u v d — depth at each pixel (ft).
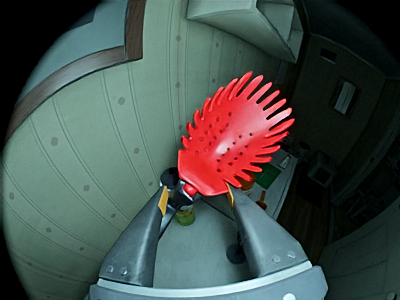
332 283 1.943
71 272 0.464
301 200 5.052
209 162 0.422
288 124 0.329
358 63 1.619
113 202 0.771
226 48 0.764
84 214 0.562
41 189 0.234
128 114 0.572
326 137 5.220
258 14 0.245
